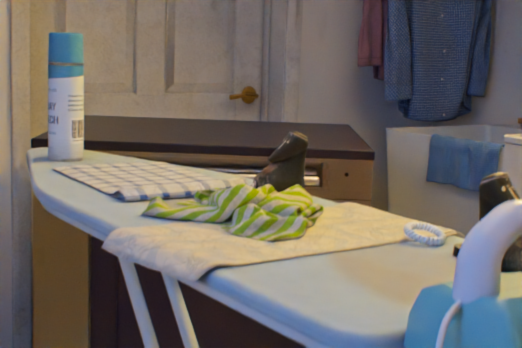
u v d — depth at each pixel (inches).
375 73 124.25
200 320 81.49
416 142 110.47
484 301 27.34
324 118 130.03
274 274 36.75
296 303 32.86
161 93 120.58
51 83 64.98
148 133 85.51
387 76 118.14
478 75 126.78
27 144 106.06
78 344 81.89
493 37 130.45
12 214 106.33
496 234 27.67
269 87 128.01
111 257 81.33
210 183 54.04
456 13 123.39
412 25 118.14
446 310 28.35
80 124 65.91
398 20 116.28
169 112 121.67
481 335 27.12
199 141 80.66
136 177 58.39
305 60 126.61
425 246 42.74
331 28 128.24
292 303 32.85
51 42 64.59
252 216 44.34
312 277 36.50
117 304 81.48
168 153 79.05
